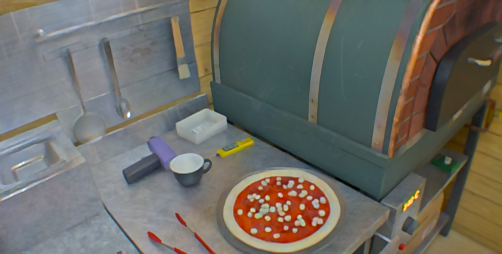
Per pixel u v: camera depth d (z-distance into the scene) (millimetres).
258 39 1105
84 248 839
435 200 1572
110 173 1099
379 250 1000
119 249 833
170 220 909
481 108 1485
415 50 758
